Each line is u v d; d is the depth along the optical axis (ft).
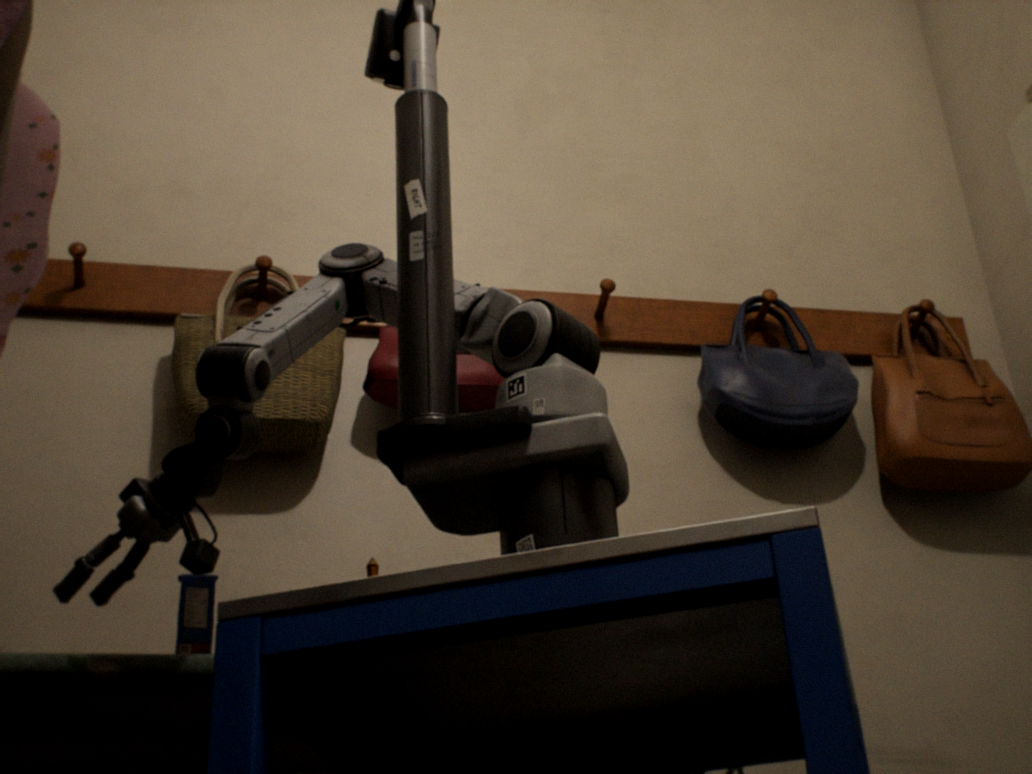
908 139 8.318
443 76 7.950
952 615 6.803
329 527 6.477
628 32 8.366
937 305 7.736
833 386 6.945
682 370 7.240
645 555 3.494
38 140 4.927
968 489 7.029
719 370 6.931
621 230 7.625
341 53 7.904
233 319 6.684
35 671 4.553
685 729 4.449
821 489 7.028
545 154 7.797
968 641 6.749
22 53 4.174
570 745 4.507
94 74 7.533
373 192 7.466
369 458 6.685
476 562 3.575
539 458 4.188
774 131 8.173
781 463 7.063
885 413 6.966
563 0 8.404
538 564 3.534
